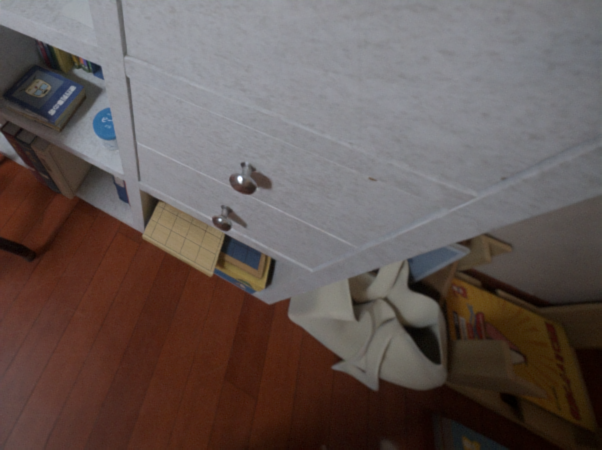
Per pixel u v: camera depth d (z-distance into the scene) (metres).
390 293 0.721
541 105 0.188
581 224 0.604
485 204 0.257
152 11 0.282
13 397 0.697
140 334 0.775
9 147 1.058
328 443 0.667
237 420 0.685
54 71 0.809
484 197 0.253
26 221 0.938
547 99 0.184
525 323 0.758
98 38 0.345
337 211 0.371
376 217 0.343
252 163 0.383
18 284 0.835
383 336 0.653
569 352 0.725
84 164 0.948
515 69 0.181
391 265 0.713
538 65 0.175
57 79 0.735
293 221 0.440
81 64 0.795
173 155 0.470
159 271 0.864
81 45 0.371
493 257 0.785
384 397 0.716
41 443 0.655
